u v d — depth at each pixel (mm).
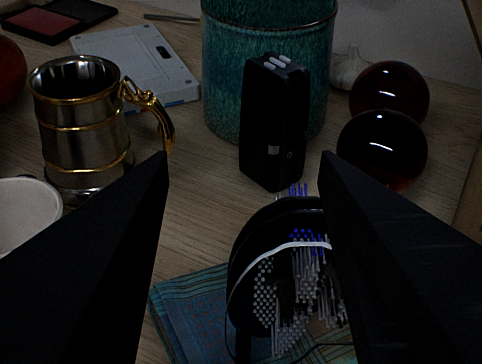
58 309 73
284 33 563
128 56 769
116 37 813
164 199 126
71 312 73
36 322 71
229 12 679
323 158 124
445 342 70
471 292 78
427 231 92
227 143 661
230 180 610
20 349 67
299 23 692
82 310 74
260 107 542
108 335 101
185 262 518
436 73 788
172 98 711
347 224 109
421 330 77
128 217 96
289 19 695
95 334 79
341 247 115
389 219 96
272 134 544
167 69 744
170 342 429
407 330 82
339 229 115
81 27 873
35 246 87
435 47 769
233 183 606
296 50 580
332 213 120
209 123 671
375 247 94
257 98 541
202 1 609
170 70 742
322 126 681
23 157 633
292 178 595
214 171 621
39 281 79
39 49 832
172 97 710
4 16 917
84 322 74
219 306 463
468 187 485
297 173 597
